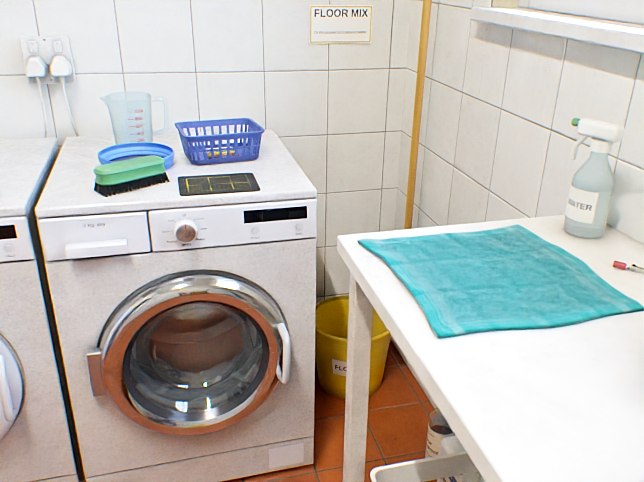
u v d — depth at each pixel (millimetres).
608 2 1191
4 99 1726
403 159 2078
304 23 1852
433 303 848
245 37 1824
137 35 1747
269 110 1930
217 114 1893
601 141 1020
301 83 1922
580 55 1175
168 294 1385
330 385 2053
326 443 1871
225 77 1855
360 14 1881
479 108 1557
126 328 1390
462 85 1634
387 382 2143
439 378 705
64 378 1540
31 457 1539
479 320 812
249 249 1442
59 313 1384
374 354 1980
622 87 1078
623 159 1091
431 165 1863
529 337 787
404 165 2074
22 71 1709
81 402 1490
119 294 1403
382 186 2144
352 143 2048
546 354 754
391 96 2018
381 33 1926
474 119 1586
